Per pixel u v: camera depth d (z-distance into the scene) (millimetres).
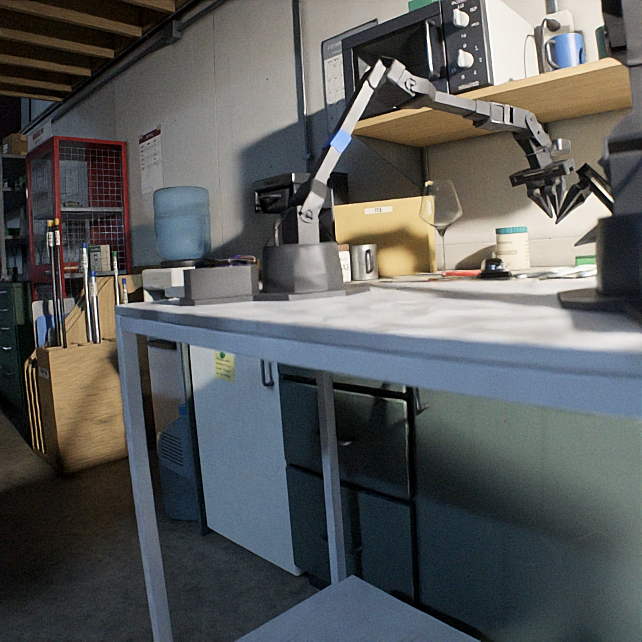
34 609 1356
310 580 1471
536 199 1096
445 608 1070
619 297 437
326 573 1321
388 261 1571
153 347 2408
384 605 919
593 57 1377
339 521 1158
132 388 851
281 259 797
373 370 423
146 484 855
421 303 601
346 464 1253
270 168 2312
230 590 1456
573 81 1085
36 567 1569
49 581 1493
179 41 2805
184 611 1357
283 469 1470
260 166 2358
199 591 1452
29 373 2602
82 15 2750
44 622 1301
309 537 1359
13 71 3511
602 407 288
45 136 3004
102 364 2537
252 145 2392
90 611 1352
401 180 1842
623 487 820
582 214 1426
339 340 449
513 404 957
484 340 345
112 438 2545
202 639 1241
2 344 3572
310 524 1353
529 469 937
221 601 1402
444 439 1063
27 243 4775
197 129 2697
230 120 2500
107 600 1403
